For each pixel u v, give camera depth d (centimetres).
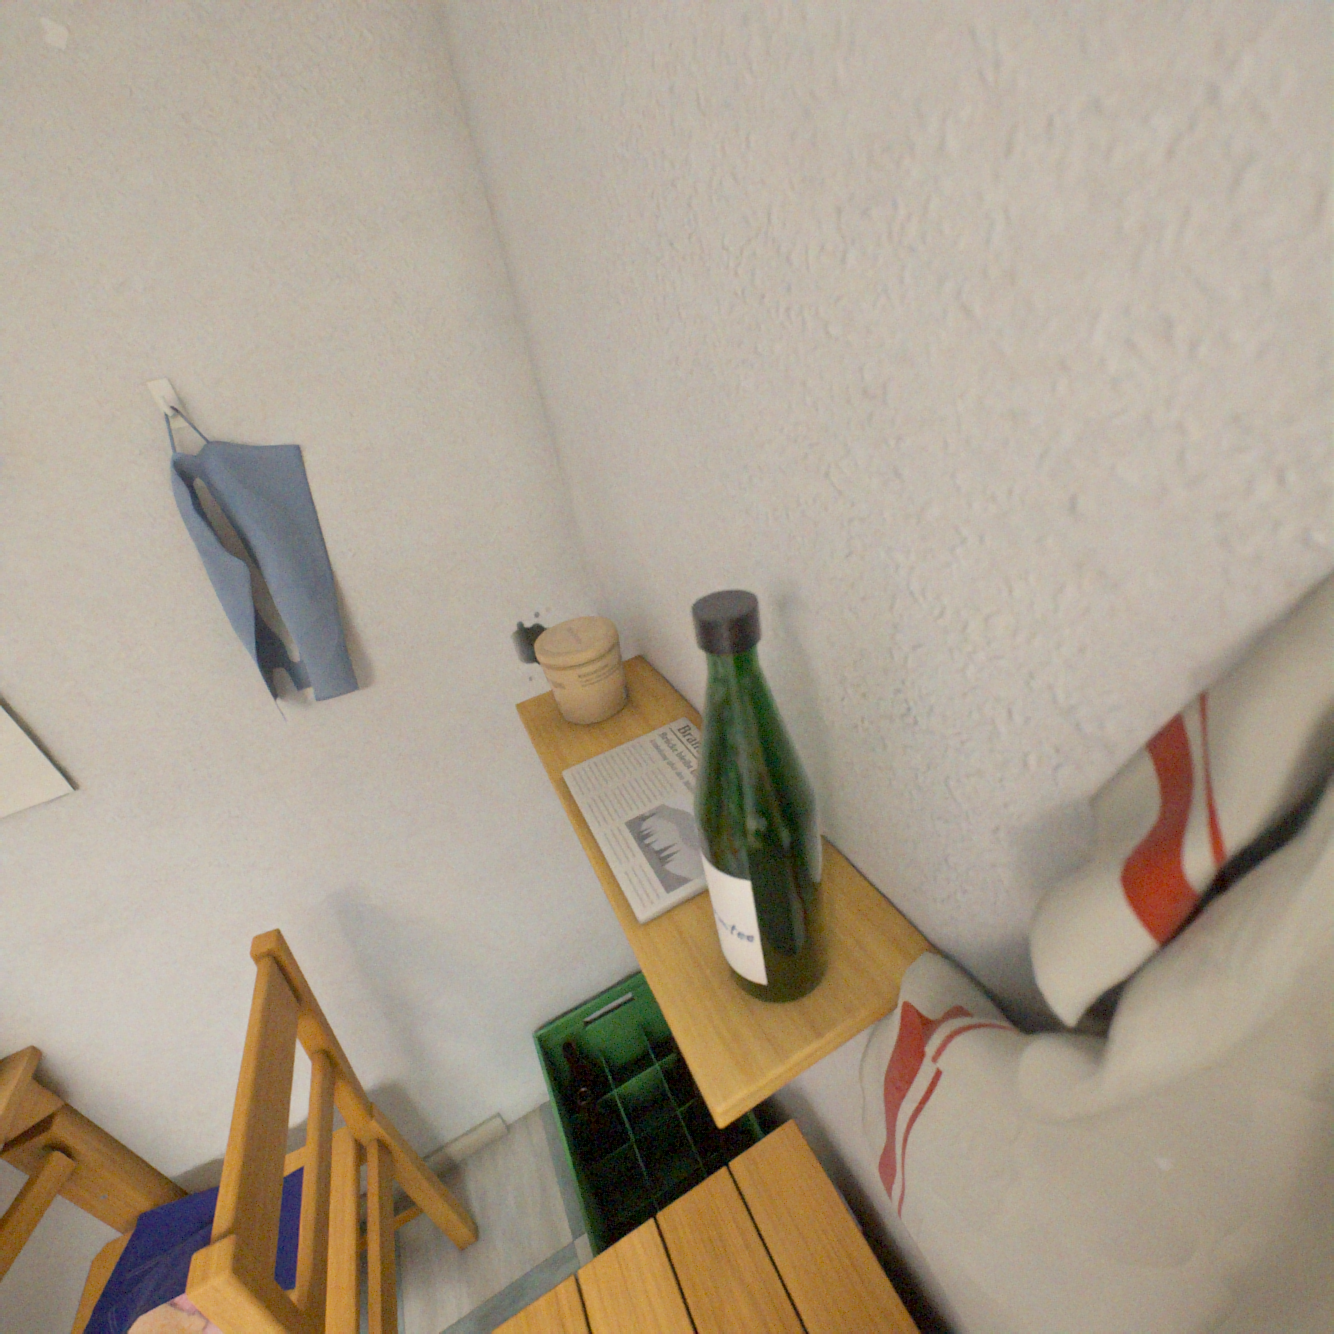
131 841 78.2
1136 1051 18.8
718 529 46.4
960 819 32.9
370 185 63.9
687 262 37.1
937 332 23.4
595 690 65.3
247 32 56.1
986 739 28.9
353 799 88.9
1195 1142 26.3
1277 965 15.0
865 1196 76.9
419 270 68.4
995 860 31.5
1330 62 12.8
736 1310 66.5
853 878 44.8
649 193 38.1
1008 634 25.6
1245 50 13.8
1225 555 17.6
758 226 30.3
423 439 75.0
